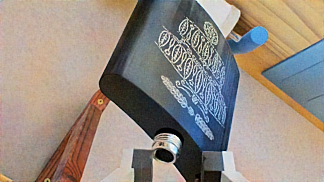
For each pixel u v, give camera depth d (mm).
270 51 679
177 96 254
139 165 235
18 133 596
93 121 574
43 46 637
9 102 601
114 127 646
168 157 251
